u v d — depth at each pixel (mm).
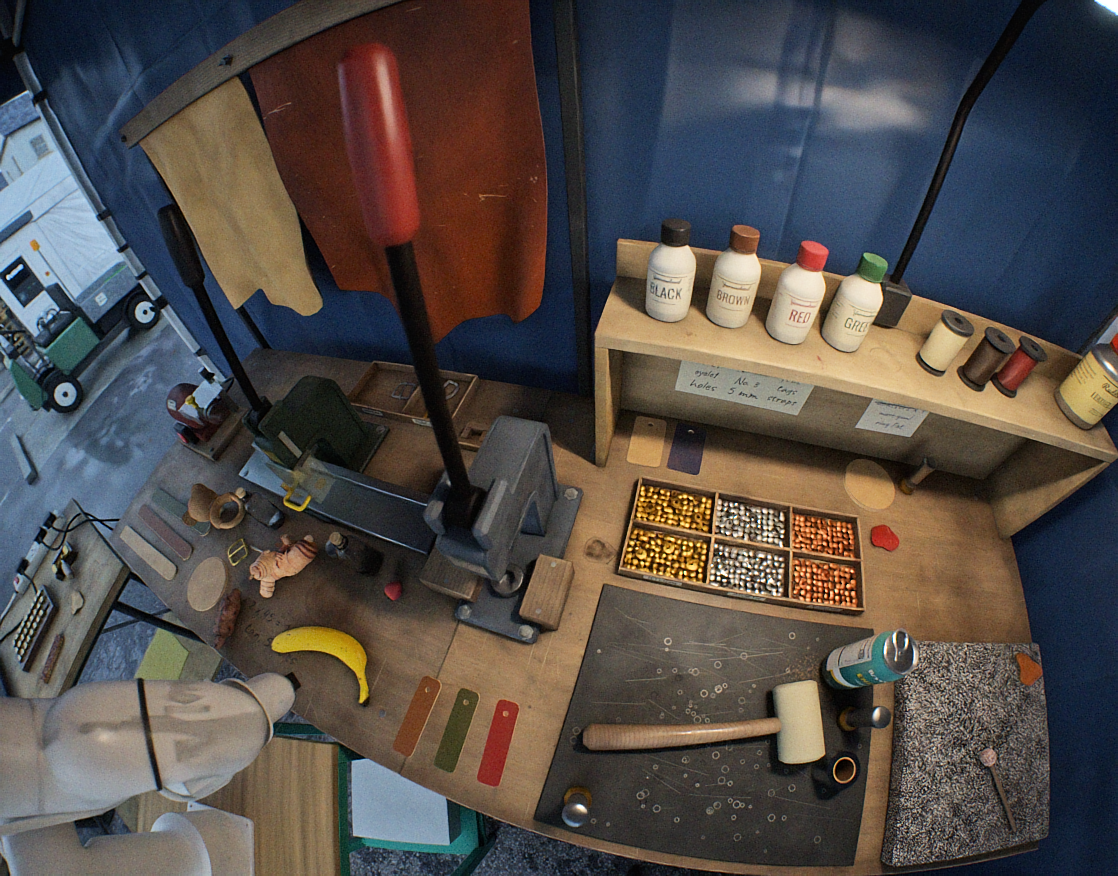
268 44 286
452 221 467
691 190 452
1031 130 203
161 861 163
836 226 416
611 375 484
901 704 323
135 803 575
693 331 400
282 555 487
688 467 586
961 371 336
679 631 440
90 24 268
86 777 88
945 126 258
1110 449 243
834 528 489
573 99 331
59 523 659
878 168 337
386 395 732
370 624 468
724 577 470
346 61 112
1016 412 297
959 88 224
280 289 652
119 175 589
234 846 249
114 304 2628
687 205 471
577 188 411
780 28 265
